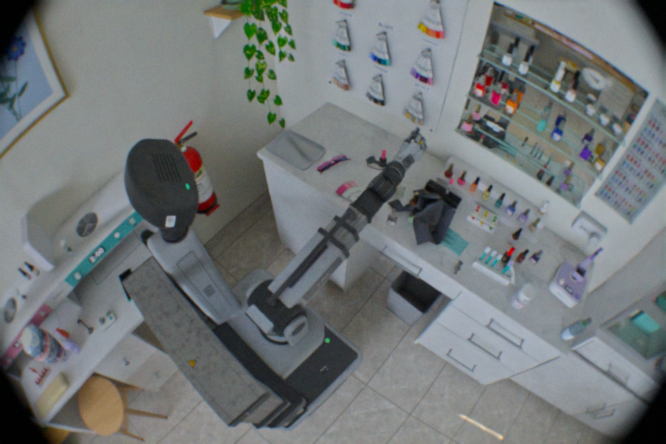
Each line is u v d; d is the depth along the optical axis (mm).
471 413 1511
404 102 1305
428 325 1582
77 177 1054
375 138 1473
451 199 1234
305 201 1461
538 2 684
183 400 1522
